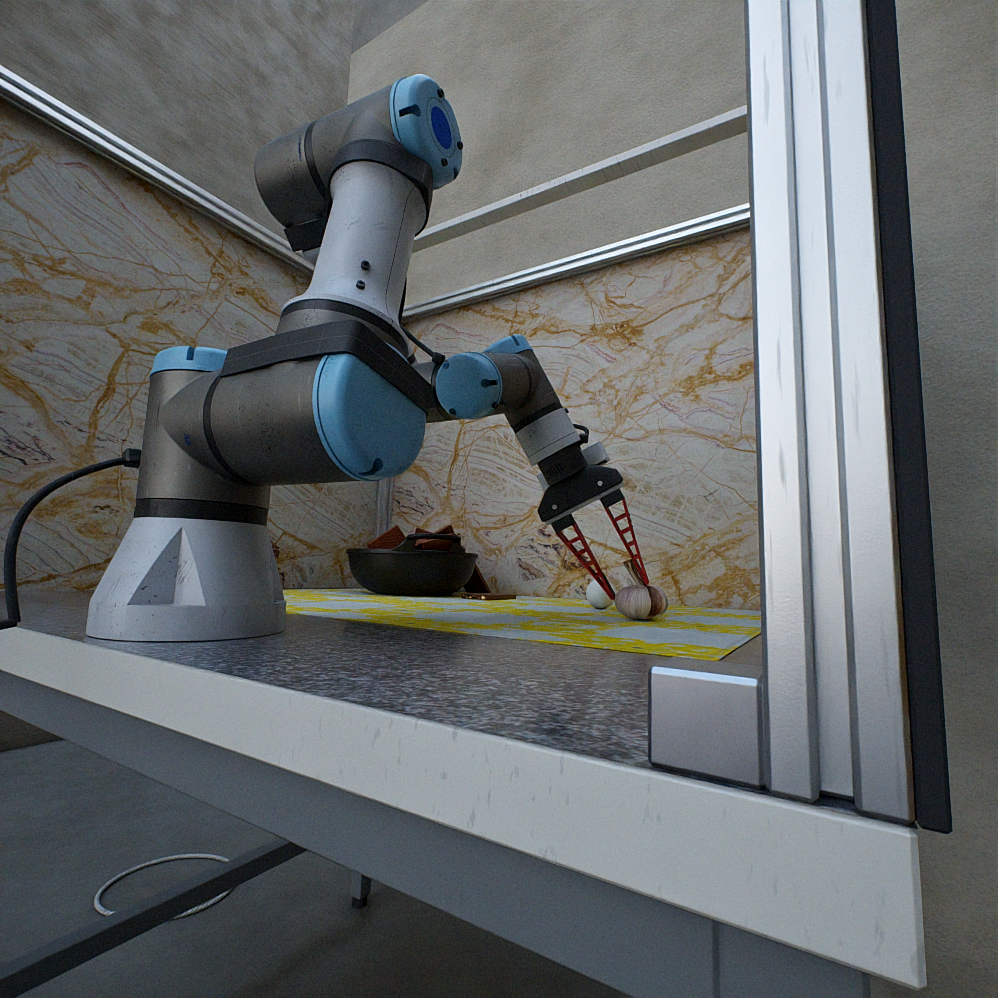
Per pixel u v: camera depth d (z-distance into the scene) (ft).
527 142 4.846
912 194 3.210
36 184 2.624
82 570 2.721
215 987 3.206
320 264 1.243
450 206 5.264
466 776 0.588
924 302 3.111
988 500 2.851
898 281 0.436
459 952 3.568
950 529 2.920
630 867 0.487
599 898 0.529
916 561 0.407
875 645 0.414
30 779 6.066
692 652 1.228
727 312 3.257
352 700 0.699
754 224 0.502
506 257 4.808
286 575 3.720
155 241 3.080
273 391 1.090
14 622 1.040
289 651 1.066
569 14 4.774
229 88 9.867
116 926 2.662
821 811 0.420
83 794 5.732
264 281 3.666
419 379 1.227
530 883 0.568
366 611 2.016
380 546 3.129
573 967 0.534
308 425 1.051
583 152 4.508
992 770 2.712
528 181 4.783
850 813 0.410
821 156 0.499
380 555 3.064
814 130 0.505
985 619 2.798
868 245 0.450
